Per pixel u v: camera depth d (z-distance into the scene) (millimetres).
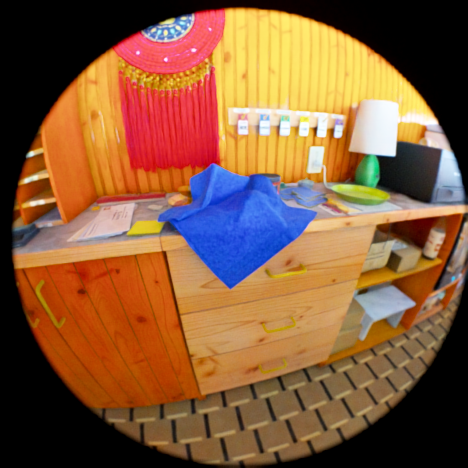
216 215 488
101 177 720
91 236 434
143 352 610
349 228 587
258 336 711
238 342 699
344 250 623
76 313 487
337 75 755
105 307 501
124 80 599
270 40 646
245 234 481
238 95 714
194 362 694
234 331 665
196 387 779
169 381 716
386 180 855
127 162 723
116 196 688
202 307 582
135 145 688
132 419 768
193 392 793
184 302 557
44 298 443
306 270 571
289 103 770
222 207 551
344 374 969
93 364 587
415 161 703
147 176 765
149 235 455
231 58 649
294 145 854
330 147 896
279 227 493
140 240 432
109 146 682
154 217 557
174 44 571
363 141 738
